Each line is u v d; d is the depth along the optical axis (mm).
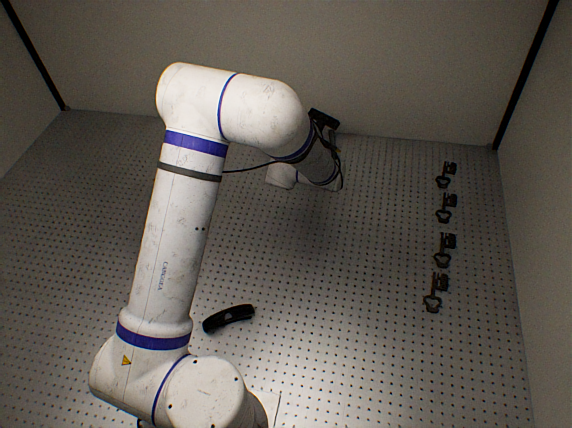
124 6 1528
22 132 1771
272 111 774
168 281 860
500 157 1589
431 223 1437
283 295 1293
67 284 1361
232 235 1456
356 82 1569
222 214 1514
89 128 1877
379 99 1604
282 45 1518
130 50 1666
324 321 1231
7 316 1298
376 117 1668
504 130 1571
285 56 1548
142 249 874
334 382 1119
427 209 1477
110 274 1376
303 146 908
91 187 1638
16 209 1586
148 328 858
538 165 1212
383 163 1634
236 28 1504
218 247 1422
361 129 1726
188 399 822
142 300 866
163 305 866
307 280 1322
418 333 1193
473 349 1155
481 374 1111
